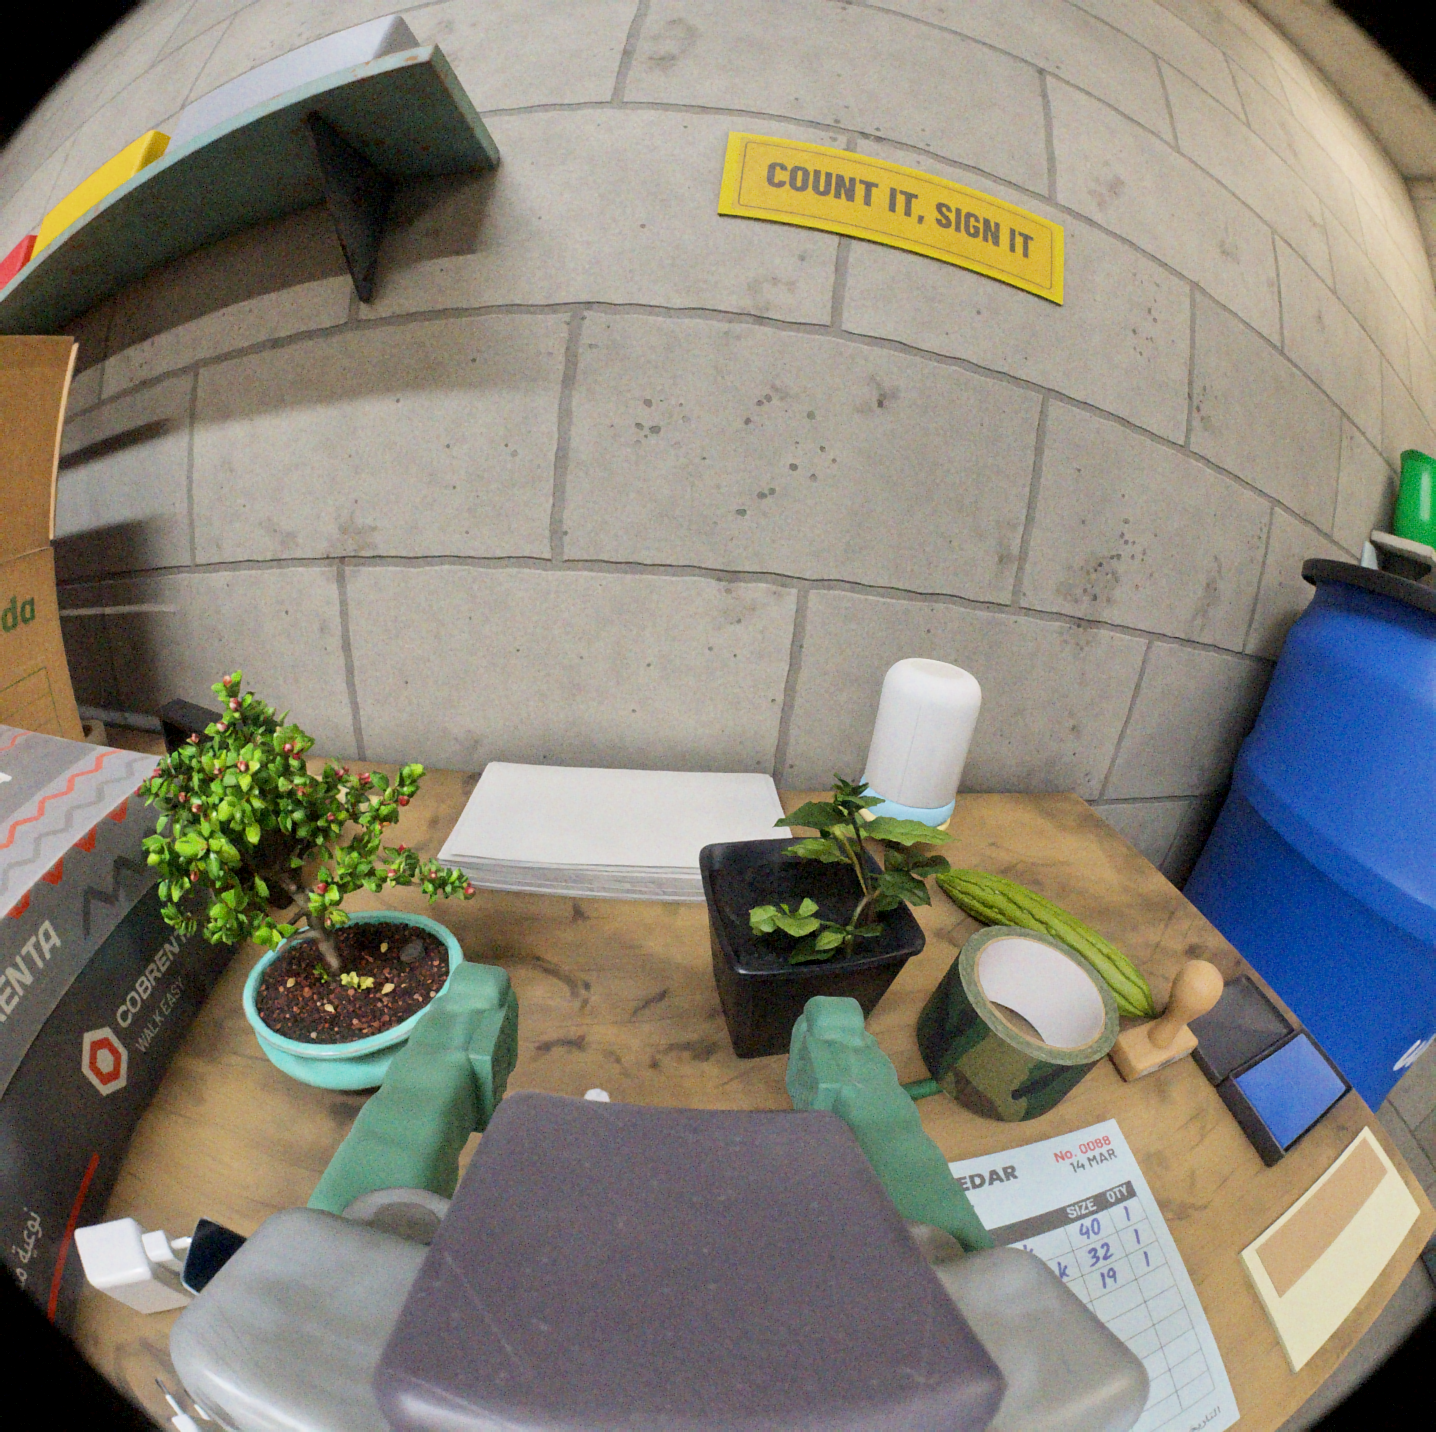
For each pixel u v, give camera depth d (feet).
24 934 0.242
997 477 1.436
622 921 1.111
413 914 0.830
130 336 0.852
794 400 1.319
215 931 0.485
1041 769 1.829
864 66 0.892
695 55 0.857
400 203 0.953
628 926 1.100
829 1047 0.394
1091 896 1.281
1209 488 1.485
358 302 1.057
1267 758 1.389
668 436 1.327
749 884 0.908
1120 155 0.984
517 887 1.144
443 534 1.349
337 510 1.276
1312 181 0.816
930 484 1.431
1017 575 1.552
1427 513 1.230
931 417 1.360
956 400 1.345
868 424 1.357
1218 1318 0.224
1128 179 1.026
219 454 1.132
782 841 0.976
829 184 1.070
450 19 0.638
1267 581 1.650
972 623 1.597
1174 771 1.935
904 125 0.992
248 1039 0.608
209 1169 0.362
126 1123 0.314
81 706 1.307
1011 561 1.534
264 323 1.008
